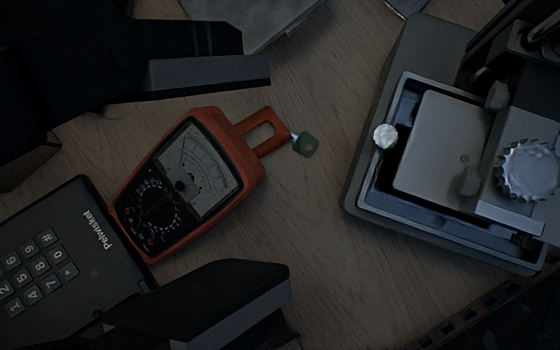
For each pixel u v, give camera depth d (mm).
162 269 613
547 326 584
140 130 621
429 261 598
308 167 609
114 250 594
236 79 114
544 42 336
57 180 624
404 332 596
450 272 596
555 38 335
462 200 374
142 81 97
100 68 85
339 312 601
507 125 338
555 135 336
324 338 600
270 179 611
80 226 592
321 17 616
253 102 616
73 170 623
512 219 337
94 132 624
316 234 606
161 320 109
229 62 112
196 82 104
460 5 608
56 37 79
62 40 80
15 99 69
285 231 608
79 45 82
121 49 87
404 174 384
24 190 625
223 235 611
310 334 601
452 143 383
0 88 67
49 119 78
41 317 569
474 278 595
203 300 117
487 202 337
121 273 590
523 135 337
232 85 113
